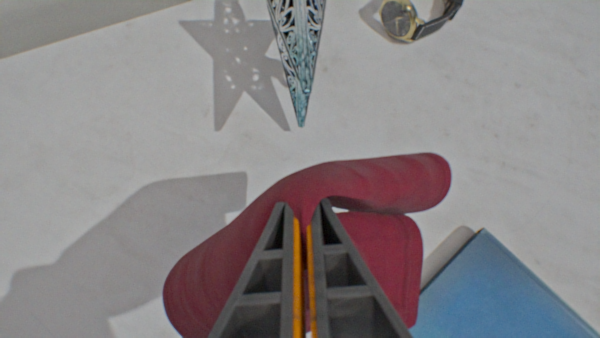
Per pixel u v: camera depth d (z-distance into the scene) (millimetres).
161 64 393
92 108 376
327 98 378
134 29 408
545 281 319
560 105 374
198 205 342
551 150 358
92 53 398
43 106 377
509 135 363
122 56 396
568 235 331
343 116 371
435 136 364
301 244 86
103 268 324
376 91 380
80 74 389
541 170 351
